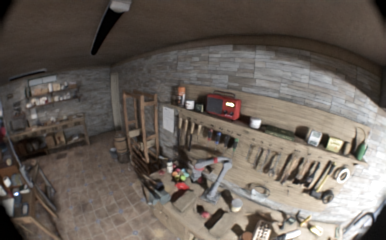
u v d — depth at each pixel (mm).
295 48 532
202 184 1134
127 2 325
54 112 2008
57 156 1730
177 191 1022
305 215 498
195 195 942
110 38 822
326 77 427
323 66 425
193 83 1143
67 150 2116
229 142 950
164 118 1536
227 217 705
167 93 1426
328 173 386
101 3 300
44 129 1474
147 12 493
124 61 2287
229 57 860
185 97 1187
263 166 735
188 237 762
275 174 710
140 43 1135
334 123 399
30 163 556
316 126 495
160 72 1456
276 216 643
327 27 232
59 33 371
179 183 1037
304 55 502
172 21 638
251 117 740
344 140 337
